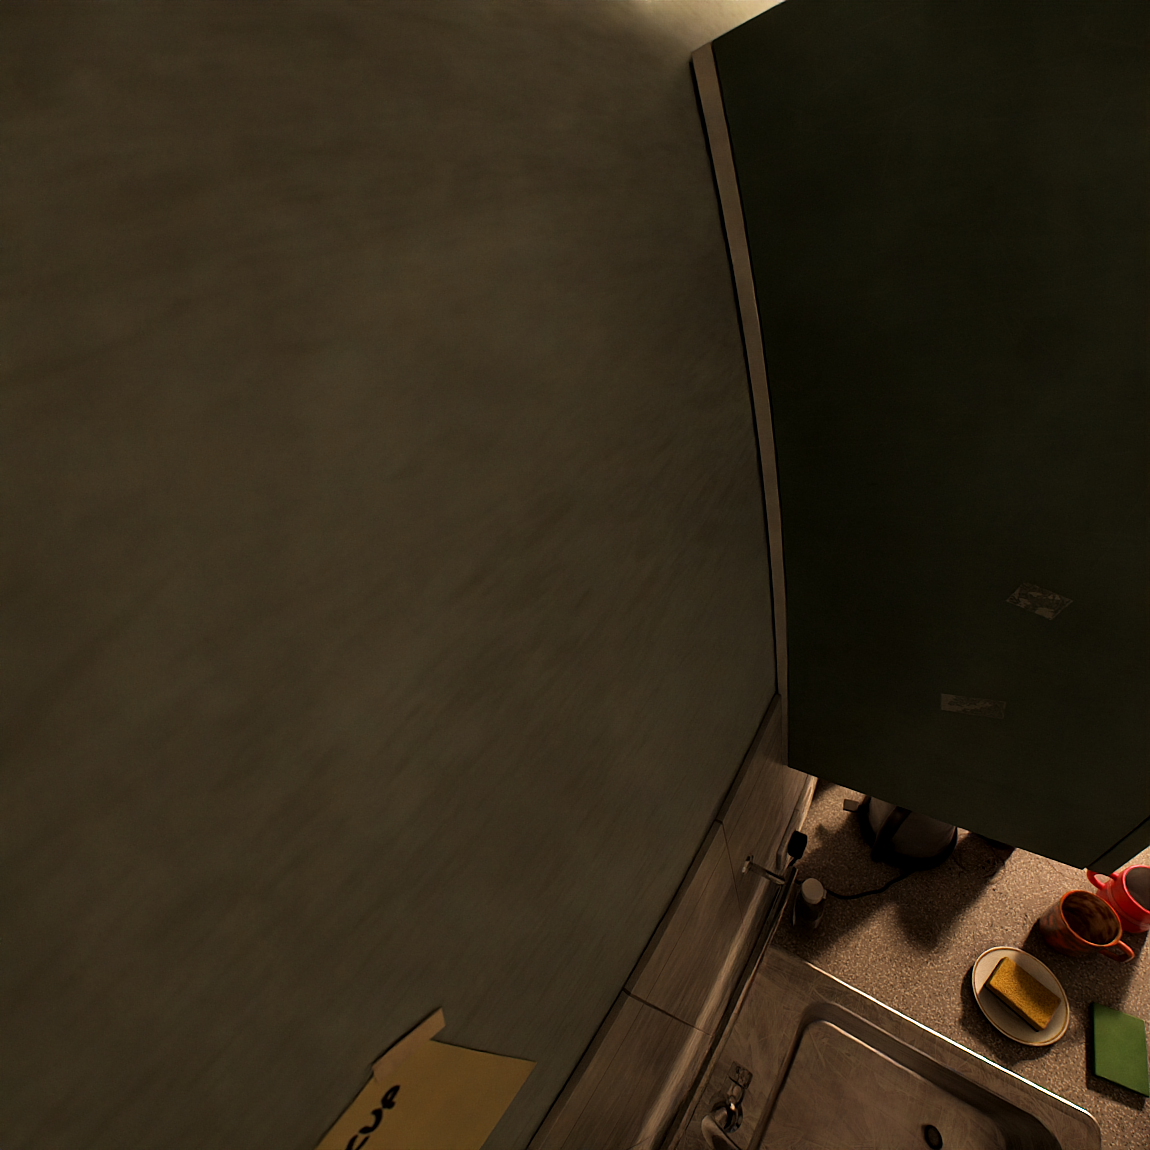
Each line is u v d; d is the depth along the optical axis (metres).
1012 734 0.287
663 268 0.178
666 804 0.269
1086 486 0.178
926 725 0.336
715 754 0.324
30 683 0.059
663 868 0.289
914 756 0.366
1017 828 0.335
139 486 0.068
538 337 0.133
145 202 0.060
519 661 0.150
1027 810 0.317
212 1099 0.085
